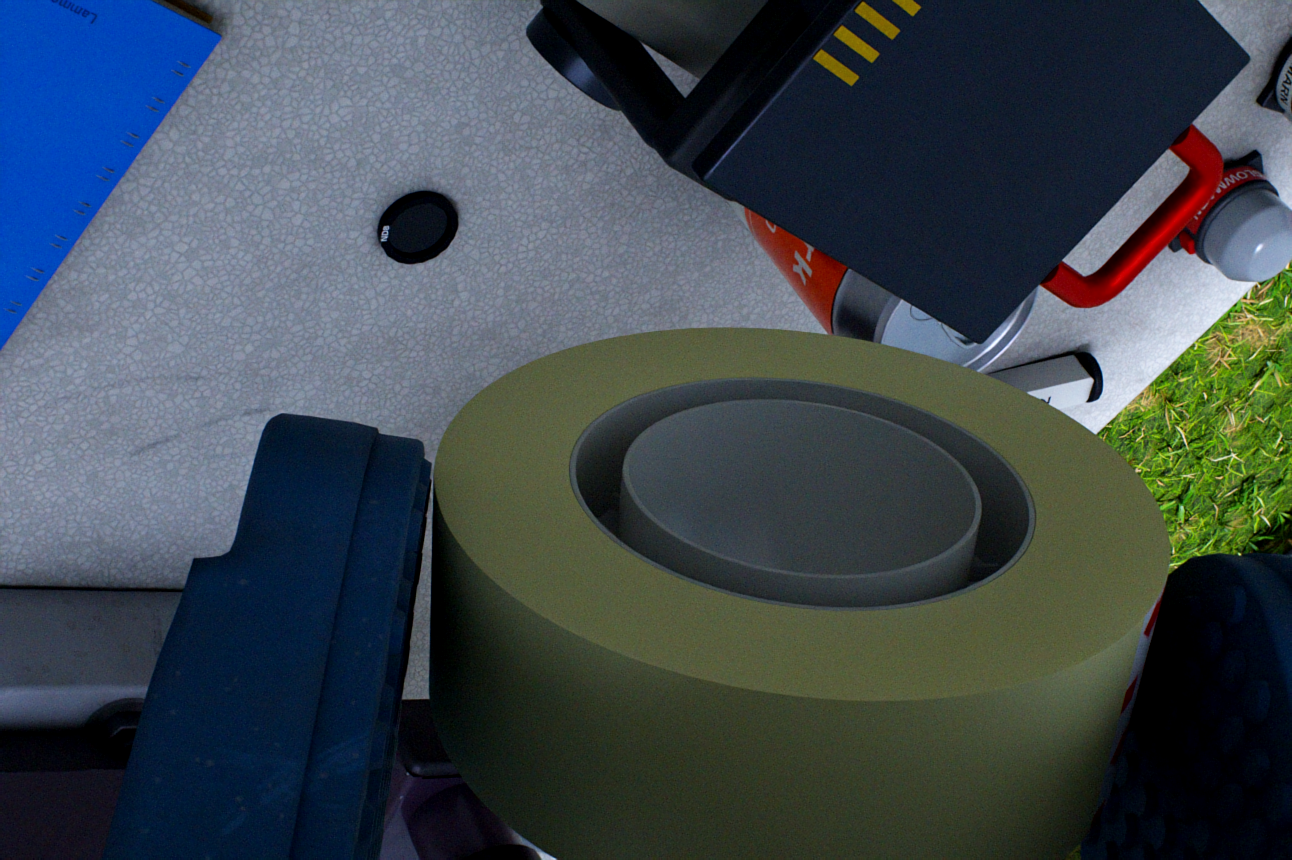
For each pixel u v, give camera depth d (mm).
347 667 103
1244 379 2298
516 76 531
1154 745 134
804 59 338
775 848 114
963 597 120
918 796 113
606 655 111
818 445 146
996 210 391
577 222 582
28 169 467
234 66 487
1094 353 762
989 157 378
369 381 590
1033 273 413
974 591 120
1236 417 2355
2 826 522
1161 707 133
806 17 396
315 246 542
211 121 496
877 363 152
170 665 100
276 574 106
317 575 106
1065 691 114
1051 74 369
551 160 559
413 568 117
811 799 112
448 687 128
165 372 550
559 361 147
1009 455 139
